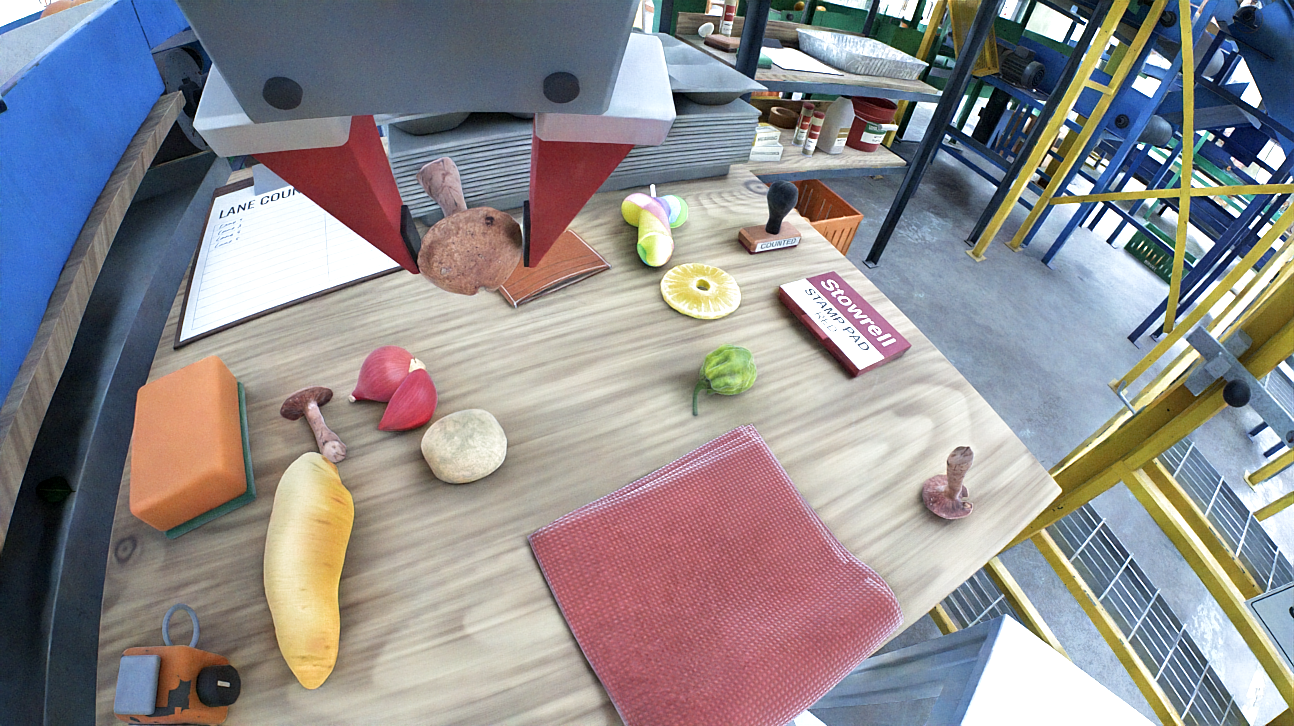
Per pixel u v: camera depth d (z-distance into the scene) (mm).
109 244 313
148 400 223
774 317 413
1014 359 1739
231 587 203
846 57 1258
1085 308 2131
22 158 210
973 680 281
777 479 299
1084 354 1854
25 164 213
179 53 493
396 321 352
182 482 198
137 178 363
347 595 218
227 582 204
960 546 288
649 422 324
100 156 315
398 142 365
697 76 512
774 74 1132
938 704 300
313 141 75
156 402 224
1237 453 1584
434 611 223
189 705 138
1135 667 622
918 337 424
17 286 208
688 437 320
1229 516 635
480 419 255
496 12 53
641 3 3791
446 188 155
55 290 251
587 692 210
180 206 639
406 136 374
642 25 3921
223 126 63
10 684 182
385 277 384
